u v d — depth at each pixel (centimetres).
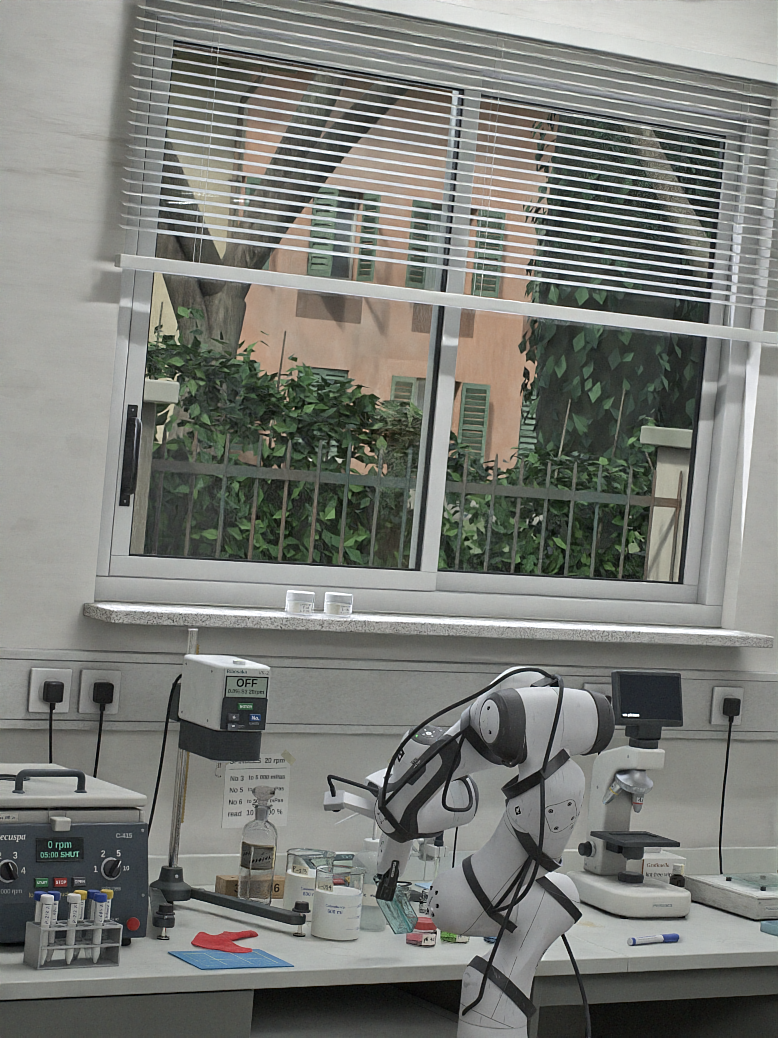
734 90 585.4
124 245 513.4
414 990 523.9
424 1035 486.3
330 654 545.6
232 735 483.3
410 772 439.4
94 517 514.8
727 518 603.6
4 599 506.2
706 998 547.9
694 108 589.3
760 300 600.0
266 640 537.3
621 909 534.7
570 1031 579.9
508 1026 425.6
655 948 507.8
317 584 548.3
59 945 445.1
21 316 503.2
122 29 509.4
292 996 508.3
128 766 523.1
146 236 521.1
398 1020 496.4
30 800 456.3
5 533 505.2
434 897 424.0
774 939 528.2
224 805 535.1
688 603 603.9
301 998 507.3
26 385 504.9
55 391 508.2
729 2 586.1
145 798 468.8
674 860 570.7
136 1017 444.8
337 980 463.9
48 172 503.7
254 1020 485.9
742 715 599.0
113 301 513.1
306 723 538.7
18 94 499.2
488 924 423.7
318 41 537.4
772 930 532.5
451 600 565.7
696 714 592.0
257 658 531.3
